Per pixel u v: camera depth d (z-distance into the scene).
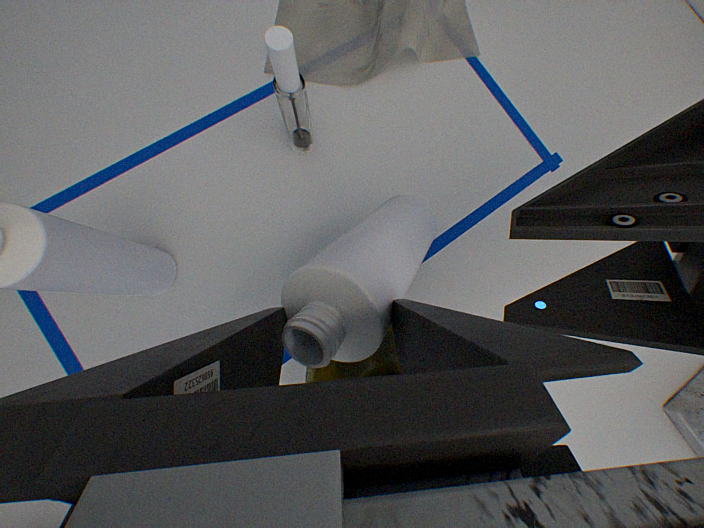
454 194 0.345
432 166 0.347
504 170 0.355
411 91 0.358
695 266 0.127
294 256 0.318
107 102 0.323
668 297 0.126
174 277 0.299
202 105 0.332
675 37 0.405
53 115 0.315
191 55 0.339
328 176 0.334
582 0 0.399
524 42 0.382
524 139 0.363
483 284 0.333
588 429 0.322
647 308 0.125
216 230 0.315
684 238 0.084
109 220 0.306
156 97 0.328
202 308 0.303
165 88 0.331
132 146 0.319
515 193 0.352
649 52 0.398
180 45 0.339
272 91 0.341
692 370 0.342
